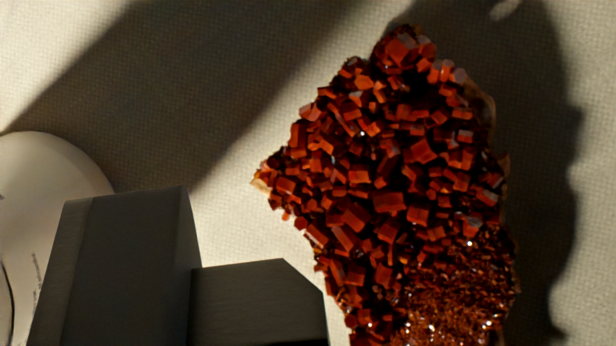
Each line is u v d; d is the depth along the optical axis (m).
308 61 0.446
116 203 0.094
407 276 0.436
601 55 0.409
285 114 0.454
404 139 0.423
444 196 0.420
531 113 0.421
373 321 0.441
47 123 0.491
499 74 0.422
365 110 0.426
